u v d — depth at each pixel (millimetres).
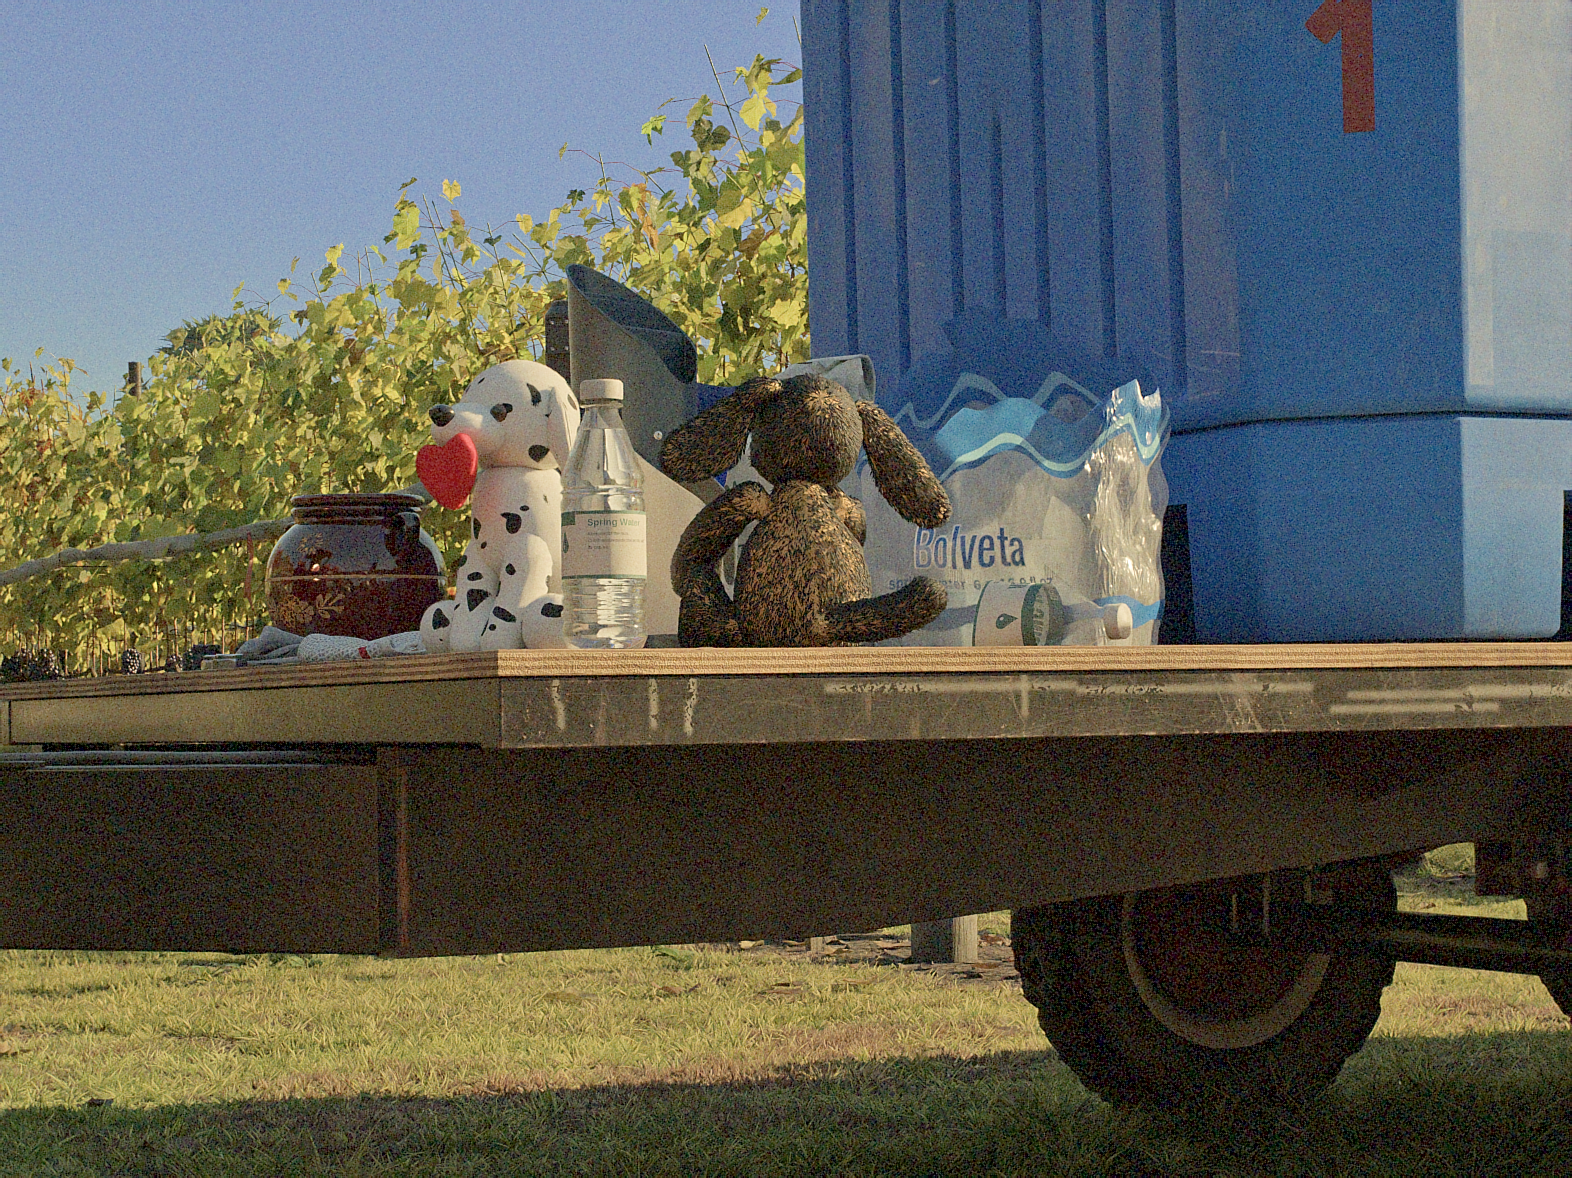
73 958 7177
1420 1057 4365
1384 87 2987
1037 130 3371
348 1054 4970
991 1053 4917
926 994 5901
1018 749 2816
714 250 7768
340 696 2568
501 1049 5003
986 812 2800
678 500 2808
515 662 2254
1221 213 3060
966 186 3497
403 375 9362
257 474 9964
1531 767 3066
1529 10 3009
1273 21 3021
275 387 10093
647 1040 5128
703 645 2548
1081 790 2843
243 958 7066
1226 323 3054
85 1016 5644
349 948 2612
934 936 6635
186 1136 3946
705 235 7763
